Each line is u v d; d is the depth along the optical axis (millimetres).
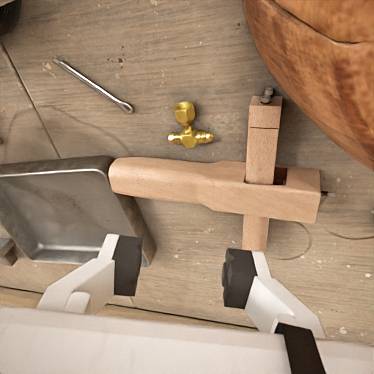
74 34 263
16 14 263
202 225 361
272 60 167
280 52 136
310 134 259
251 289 121
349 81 92
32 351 74
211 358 78
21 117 337
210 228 361
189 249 395
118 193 331
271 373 77
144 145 314
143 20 241
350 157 262
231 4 218
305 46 106
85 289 107
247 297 124
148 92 277
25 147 364
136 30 247
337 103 103
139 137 309
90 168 314
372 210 278
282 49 131
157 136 303
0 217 424
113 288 123
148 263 385
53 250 469
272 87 244
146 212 375
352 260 330
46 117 327
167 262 425
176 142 286
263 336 86
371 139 100
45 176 379
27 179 393
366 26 82
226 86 254
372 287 346
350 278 347
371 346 88
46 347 75
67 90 300
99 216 398
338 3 83
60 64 281
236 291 123
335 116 111
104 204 381
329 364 81
